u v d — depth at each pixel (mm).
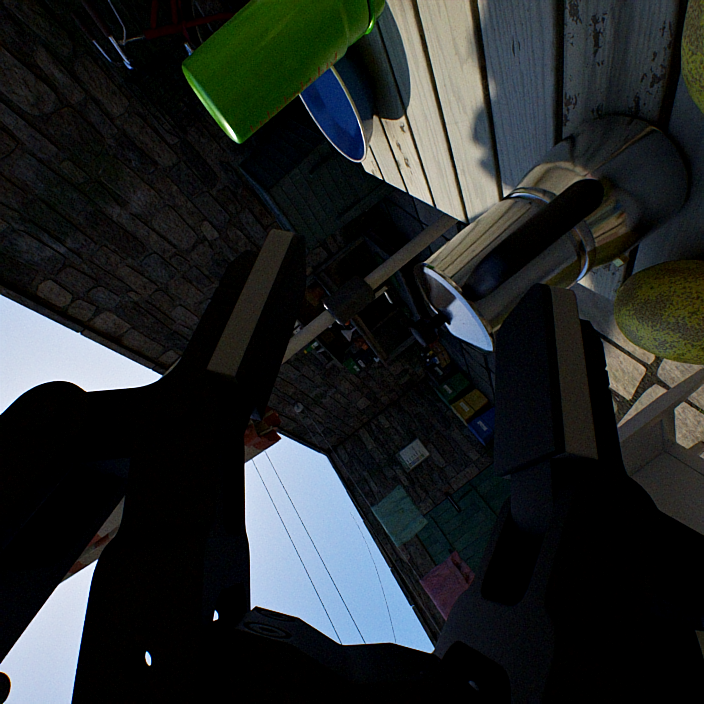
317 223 2465
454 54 331
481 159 401
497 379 84
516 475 69
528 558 64
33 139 1990
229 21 296
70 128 2036
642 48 209
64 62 1870
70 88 1936
